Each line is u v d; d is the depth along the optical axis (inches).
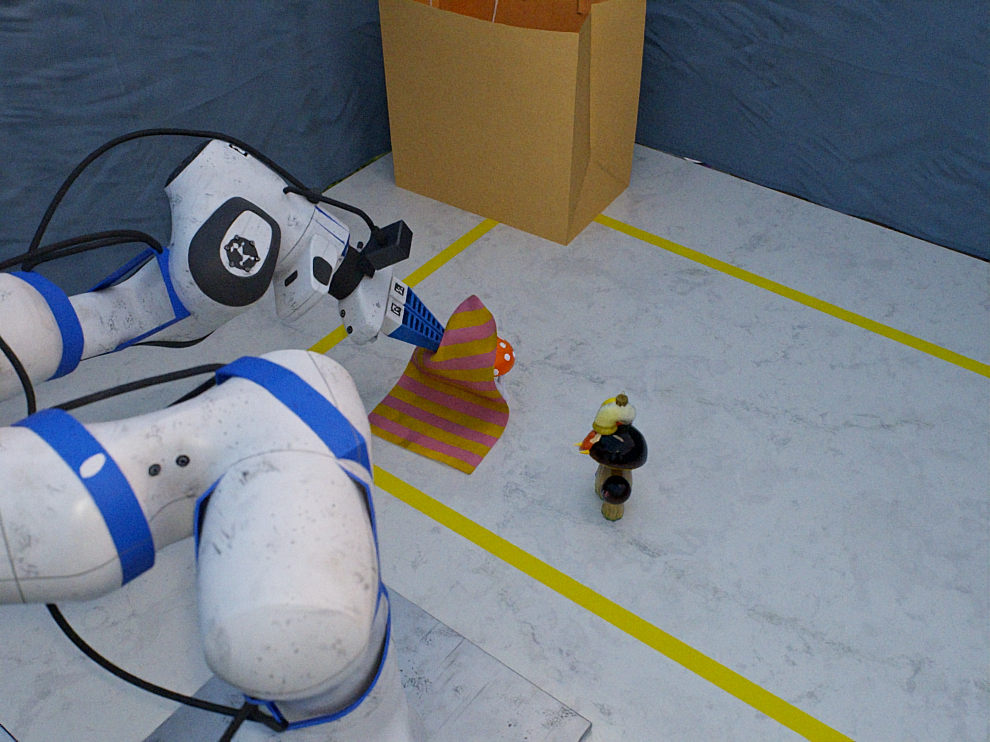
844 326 51.90
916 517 42.25
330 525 22.85
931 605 38.93
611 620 38.62
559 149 54.14
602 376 49.26
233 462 24.29
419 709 35.51
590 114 56.51
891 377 48.89
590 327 52.15
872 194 58.46
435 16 52.89
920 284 54.52
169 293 37.22
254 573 21.66
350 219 60.26
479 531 42.03
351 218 60.34
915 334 51.33
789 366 49.61
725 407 47.47
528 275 55.69
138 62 48.42
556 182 55.52
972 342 50.78
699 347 50.81
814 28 55.07
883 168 57.18
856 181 58.37
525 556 41.00
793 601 39.16
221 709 28.00
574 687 36.50
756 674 36.78
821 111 57.55
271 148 58.04
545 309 53.35
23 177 46.17
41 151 46.20
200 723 35.23
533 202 57.22
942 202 55.90
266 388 25.71
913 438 45.74
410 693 35.99
